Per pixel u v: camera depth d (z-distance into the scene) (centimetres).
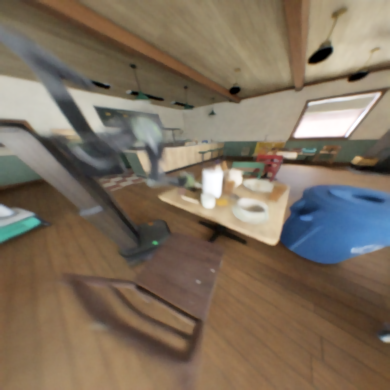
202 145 424.6
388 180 243.1
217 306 72.3
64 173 44.0
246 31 149.3
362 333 60.6
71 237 129.0
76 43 157.4
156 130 32.6
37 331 65.3
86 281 33.0
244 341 59.6
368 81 265.2
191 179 60.9
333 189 81.9
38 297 79.8
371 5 124.1
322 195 76.2
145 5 116.0
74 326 66.6
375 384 48.3
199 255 64.5
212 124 522.3
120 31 137.9
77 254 109.2
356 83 274.7
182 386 15.6
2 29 24.6
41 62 29.0
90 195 53.0
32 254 110.9
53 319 69.6
